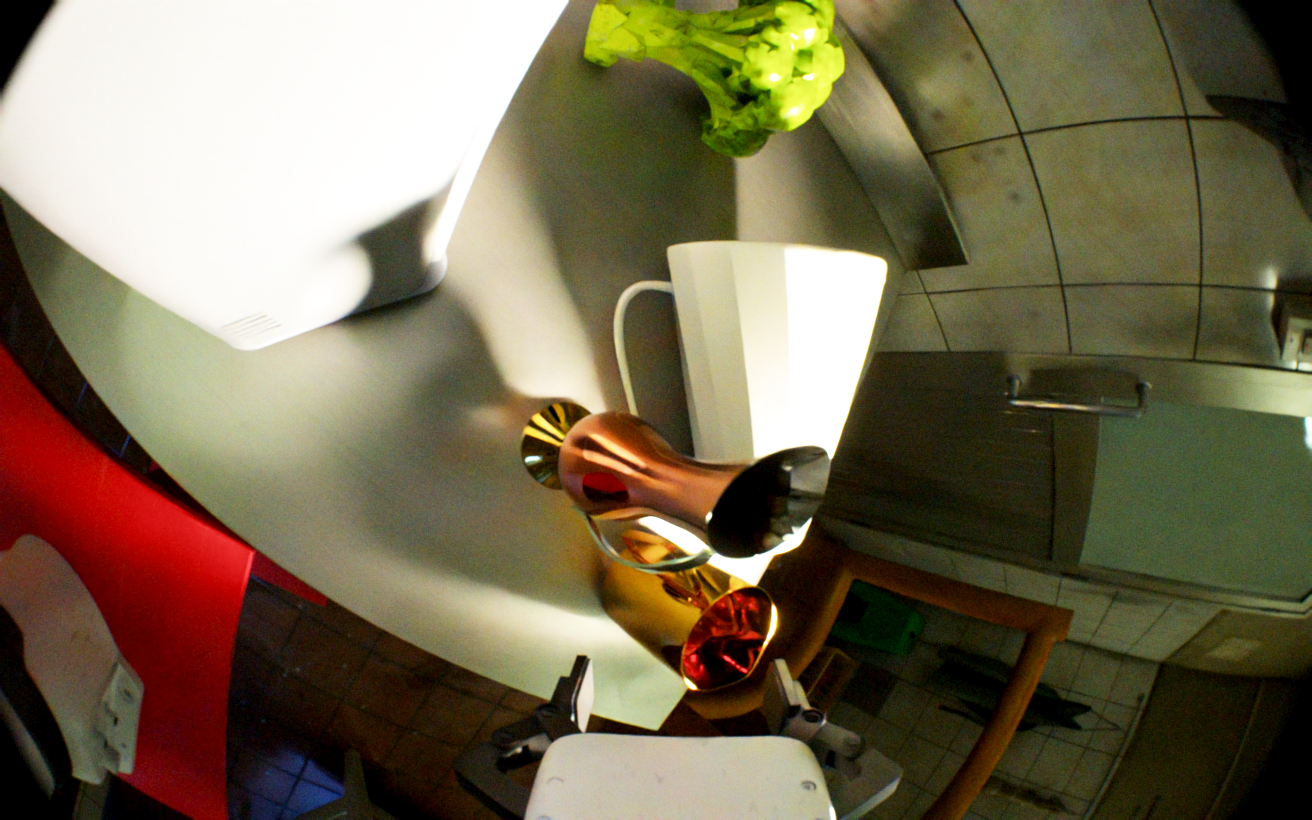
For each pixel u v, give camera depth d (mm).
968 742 1153
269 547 181
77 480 108
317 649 789
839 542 1785
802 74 218
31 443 76
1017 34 197
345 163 65
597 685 300
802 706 165
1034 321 438
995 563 1039
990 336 513
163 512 154
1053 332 426
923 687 1471
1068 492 616
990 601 821
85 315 100
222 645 171
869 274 215
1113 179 230
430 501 234
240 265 80
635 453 182
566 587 283
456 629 243
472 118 73
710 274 227
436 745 947
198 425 157
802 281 209
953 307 523
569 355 275
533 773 1112
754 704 1022
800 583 1708
